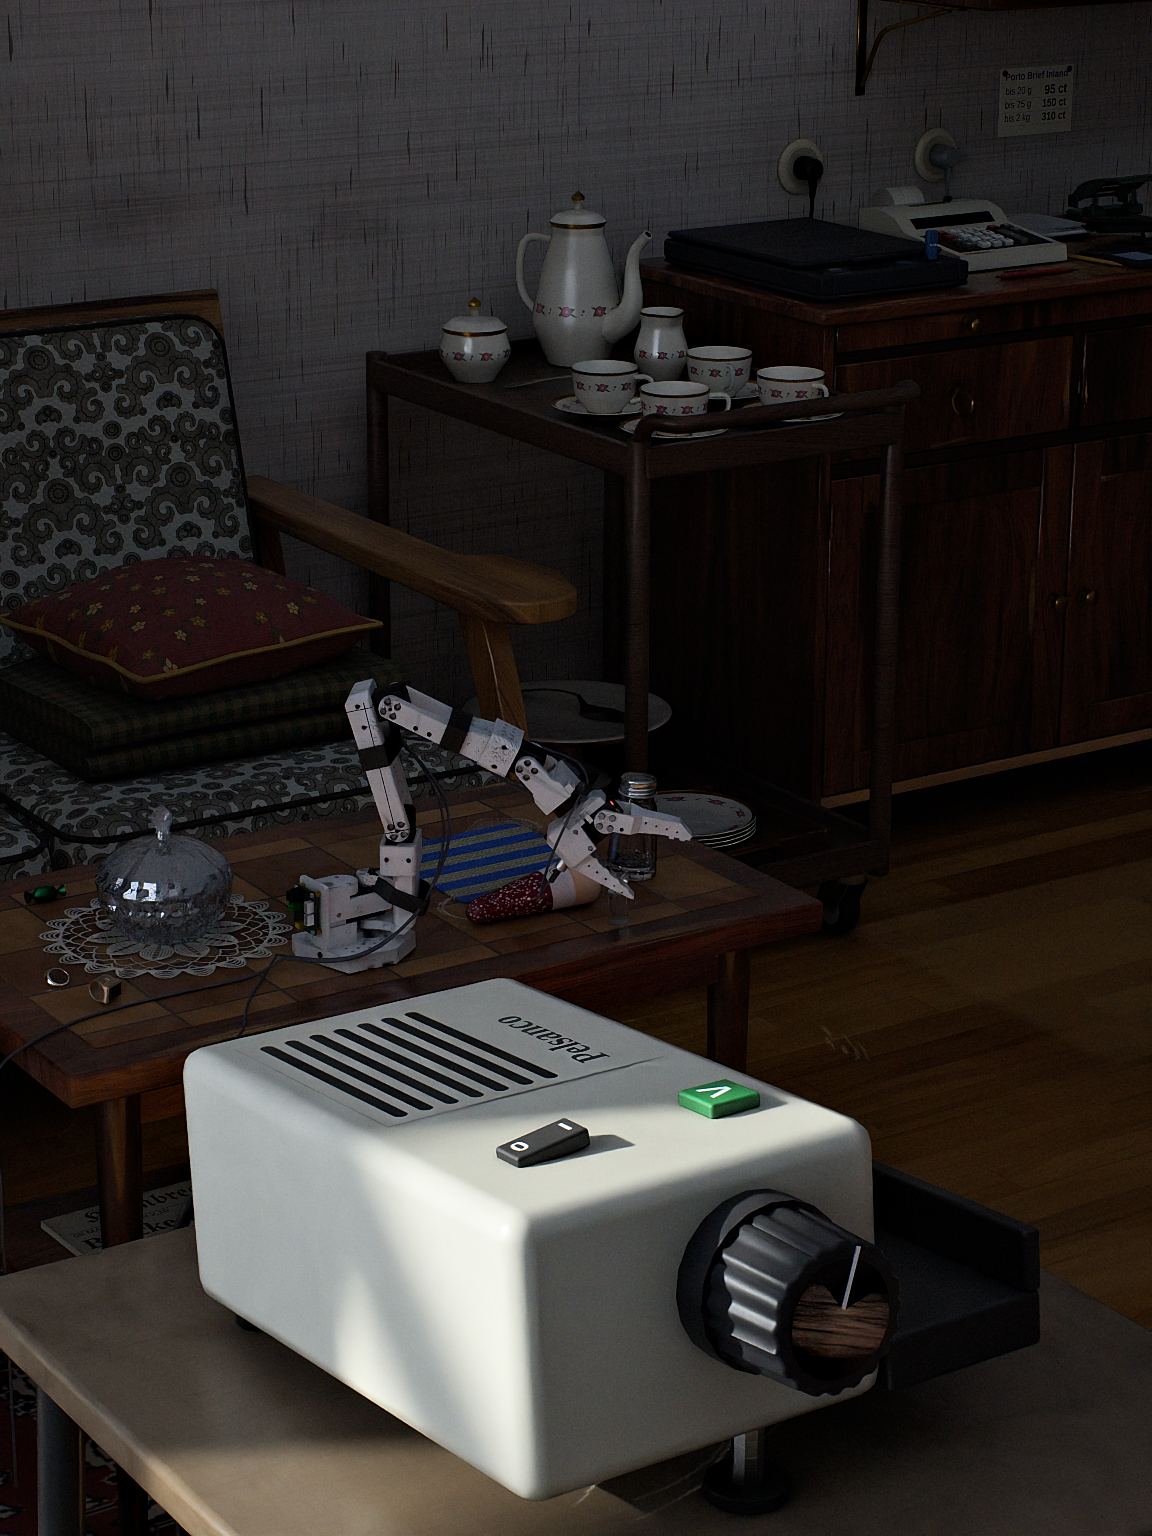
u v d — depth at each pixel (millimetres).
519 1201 1122
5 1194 3784
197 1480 1212
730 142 4964
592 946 3137
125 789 3843
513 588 4028
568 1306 1121
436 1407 1169
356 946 3085
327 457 4726
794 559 4683
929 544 4747
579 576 5020
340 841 3410
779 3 4947
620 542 4934
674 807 4591
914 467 4694
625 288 4621
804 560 4664
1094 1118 3999
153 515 4328
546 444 4278
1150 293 4848
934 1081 4101
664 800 4604
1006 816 5049
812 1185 1171
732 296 4683
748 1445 1193
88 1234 3242
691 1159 1153
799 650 4709
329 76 4570
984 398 4727
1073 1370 1294
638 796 3278
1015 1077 4114
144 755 3877
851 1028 4259
